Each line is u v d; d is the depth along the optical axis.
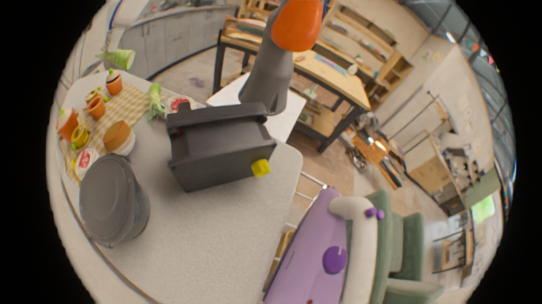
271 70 0.481
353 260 0.122
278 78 0.504
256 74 0.507
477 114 0.960
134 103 0.228
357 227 0.146
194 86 1.510
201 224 0.184
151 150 0.204
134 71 0.942
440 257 1.502
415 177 2.056
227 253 0.176
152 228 0.149
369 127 1.465
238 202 0.223
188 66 1.688
